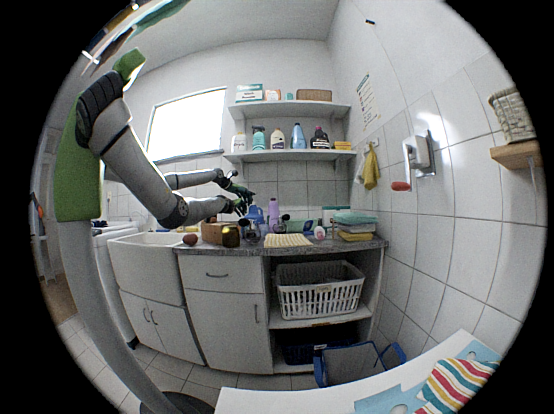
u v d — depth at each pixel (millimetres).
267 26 1092
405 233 666
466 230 328
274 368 875
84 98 82
